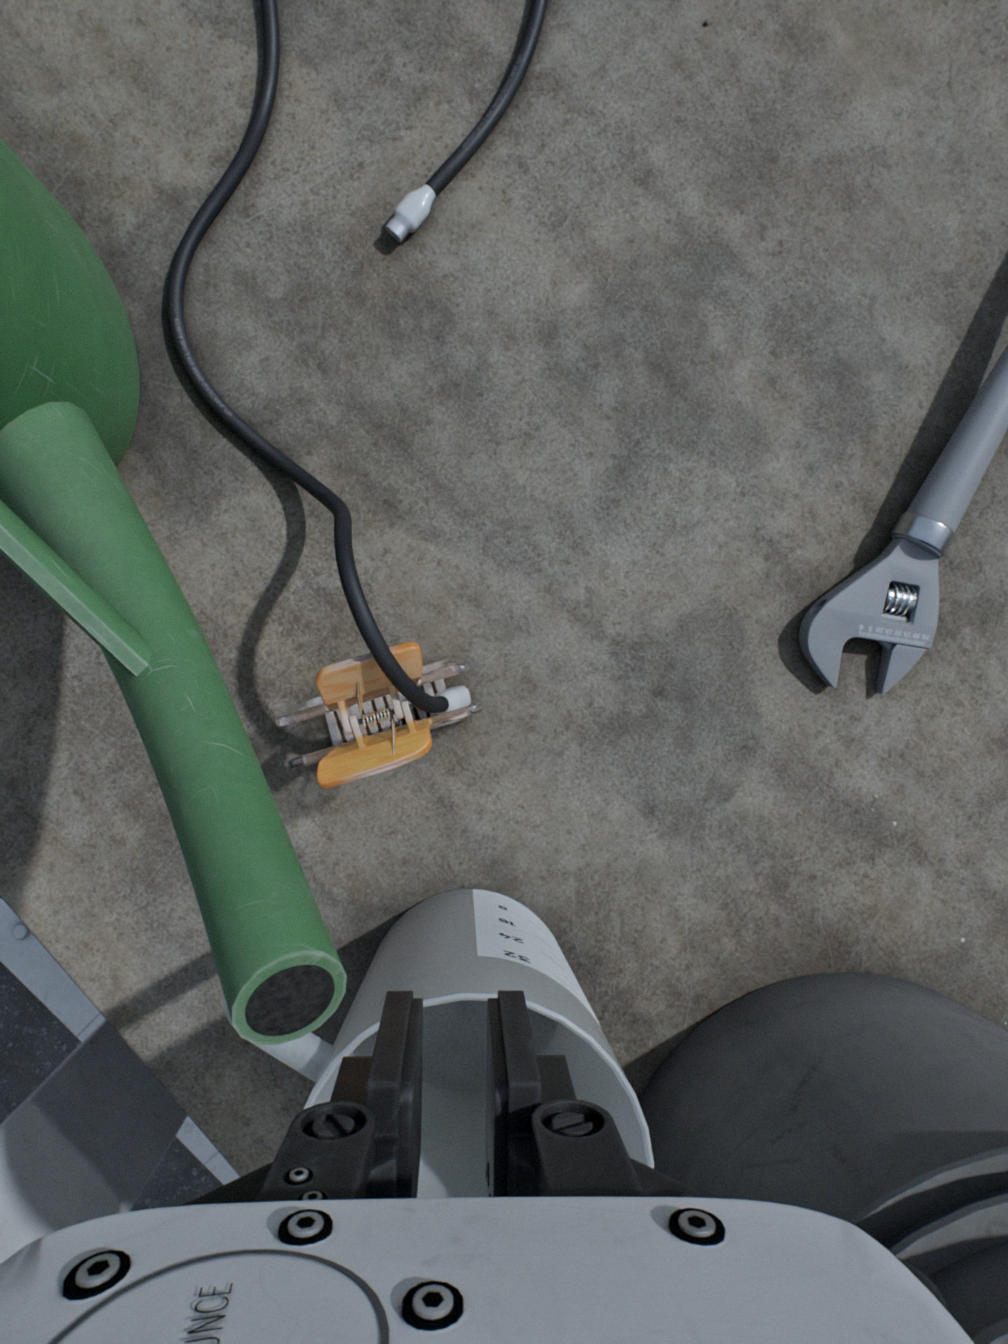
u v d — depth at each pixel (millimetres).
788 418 419
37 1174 552
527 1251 87
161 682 225
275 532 410
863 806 421
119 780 408
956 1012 377
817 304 420
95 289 367
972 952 423
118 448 394
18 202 312
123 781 408
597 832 416
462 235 413
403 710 353
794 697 419
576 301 415
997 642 423
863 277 421
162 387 408
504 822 414
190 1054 409
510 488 414
